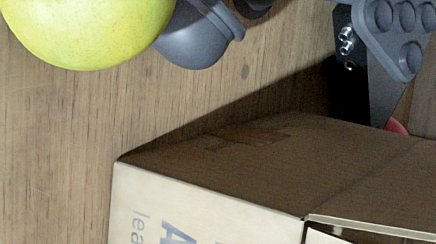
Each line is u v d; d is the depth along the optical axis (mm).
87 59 246
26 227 310
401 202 327
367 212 311
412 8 406
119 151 361
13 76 284
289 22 510
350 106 598
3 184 292
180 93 401
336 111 645
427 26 423
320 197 334
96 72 331
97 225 358
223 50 345
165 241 345
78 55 243
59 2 229
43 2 230
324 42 581
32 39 243
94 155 343
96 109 337
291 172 369
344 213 309
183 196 335
